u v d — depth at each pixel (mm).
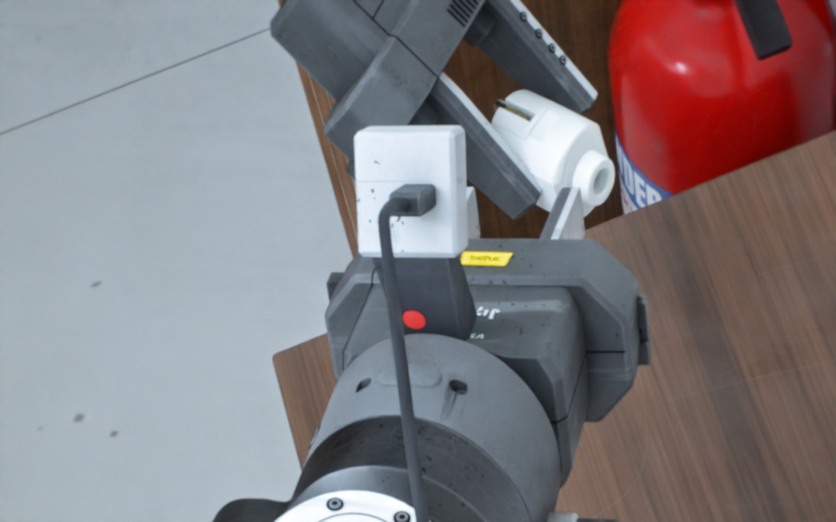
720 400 1261
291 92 2505
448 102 942
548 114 960
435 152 779
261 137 2482
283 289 2381
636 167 1475
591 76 1635
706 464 1243
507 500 768
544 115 960
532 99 968
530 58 973
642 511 1236
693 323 1287
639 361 876
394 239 789
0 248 2464
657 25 1415
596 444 1260
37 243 2460
